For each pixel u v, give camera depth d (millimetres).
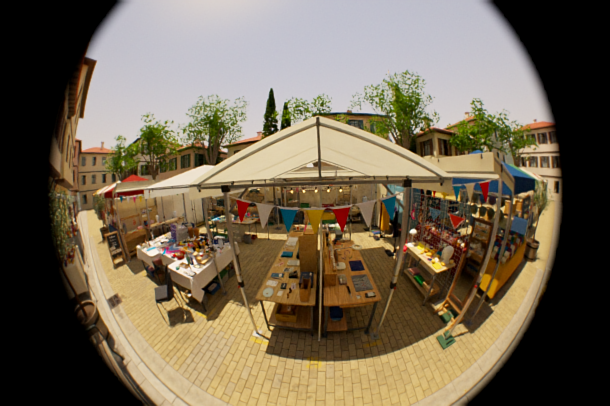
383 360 857
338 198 6926
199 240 2817
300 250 1940
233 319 1637
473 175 1146
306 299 1405
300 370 918
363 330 1434
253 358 1025
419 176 1476
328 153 2520
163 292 1256
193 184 1244
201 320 1411
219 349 1018
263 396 512
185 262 1896
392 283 1177
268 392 577
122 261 1684
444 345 585
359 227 5869
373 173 2969
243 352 1085
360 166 2608
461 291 925
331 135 1421
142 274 1760
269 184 1217
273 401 467
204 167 3062
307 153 2419
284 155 1881
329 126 1129
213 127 10658
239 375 724
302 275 1820
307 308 1861
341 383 690
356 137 1125
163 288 1337
